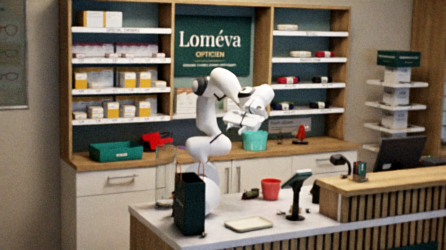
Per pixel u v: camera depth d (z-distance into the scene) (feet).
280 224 9.829
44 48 14.380
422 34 18.522
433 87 18.232
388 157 11.492
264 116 10.466
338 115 17.416
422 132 18.679
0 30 13.907
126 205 14.228
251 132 16.119
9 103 14.200
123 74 14.547
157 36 15.452
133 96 15.124
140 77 14.625
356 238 10.165
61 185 14.831
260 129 17.081
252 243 9.256
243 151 15.527
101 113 14.340
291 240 9.581
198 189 9.136
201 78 11.850
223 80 11.427
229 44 16.219
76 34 14.593
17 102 14.273
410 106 17.100
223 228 9.568
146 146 15.092
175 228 9.508
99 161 13.912
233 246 9.121
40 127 14.583
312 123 17.792
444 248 11.023
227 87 11.414
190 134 16.197
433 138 18.311
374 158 19.015
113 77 15.081
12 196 14.521
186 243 8.888
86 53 14.512
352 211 10.018
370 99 18.643
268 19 15.944
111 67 14.788
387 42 18.628
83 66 14.764
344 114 17.231
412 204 10.556
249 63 16.547
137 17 15.168
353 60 18.182
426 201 10.692
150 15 15.302
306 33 16.347
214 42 16.028
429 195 10.695
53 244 15.093
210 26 15.920
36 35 14.265
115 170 14.002
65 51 13.994
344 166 16.754
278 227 9.684
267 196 11.108
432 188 10.769
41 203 14.834
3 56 14.008
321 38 17.534
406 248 10.605
